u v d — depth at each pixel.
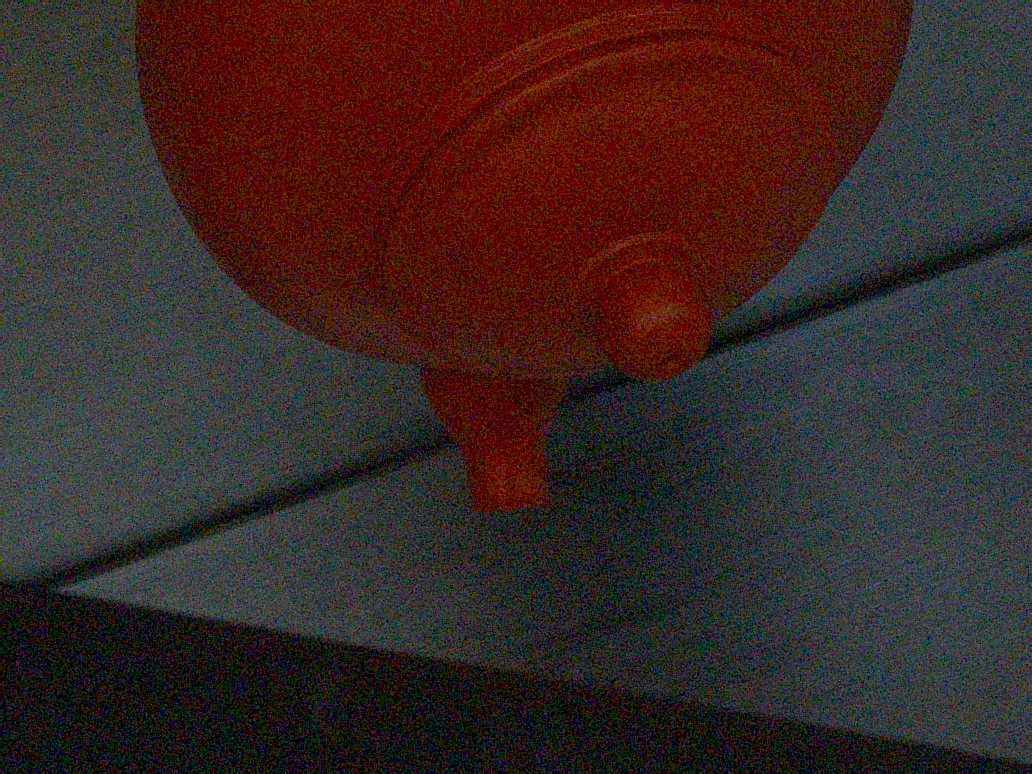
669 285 0.275
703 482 0.402
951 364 0.408
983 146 0.401
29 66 0.330
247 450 0.400
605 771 0.050
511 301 0.280
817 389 0.409
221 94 0.277
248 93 0.275
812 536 0.395
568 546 0.399
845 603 0.389
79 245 0.356
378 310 0.295
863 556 0.393
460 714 0.052
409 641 0.394
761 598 0.391
